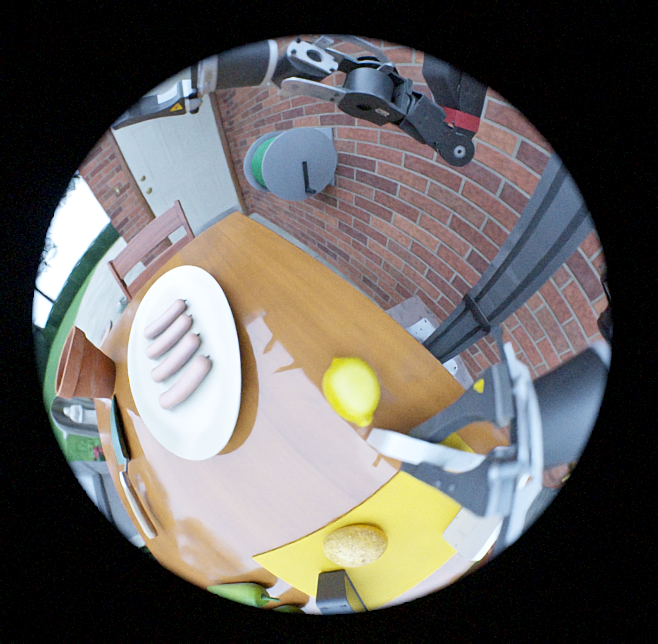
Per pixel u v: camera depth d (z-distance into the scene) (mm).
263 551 82
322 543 94
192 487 125
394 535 91
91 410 508
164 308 255
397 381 194
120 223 643
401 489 128
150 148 403
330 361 210
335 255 1149
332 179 668
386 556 71
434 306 726
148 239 409
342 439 169
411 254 665
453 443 145
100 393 139
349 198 709
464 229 390
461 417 90
